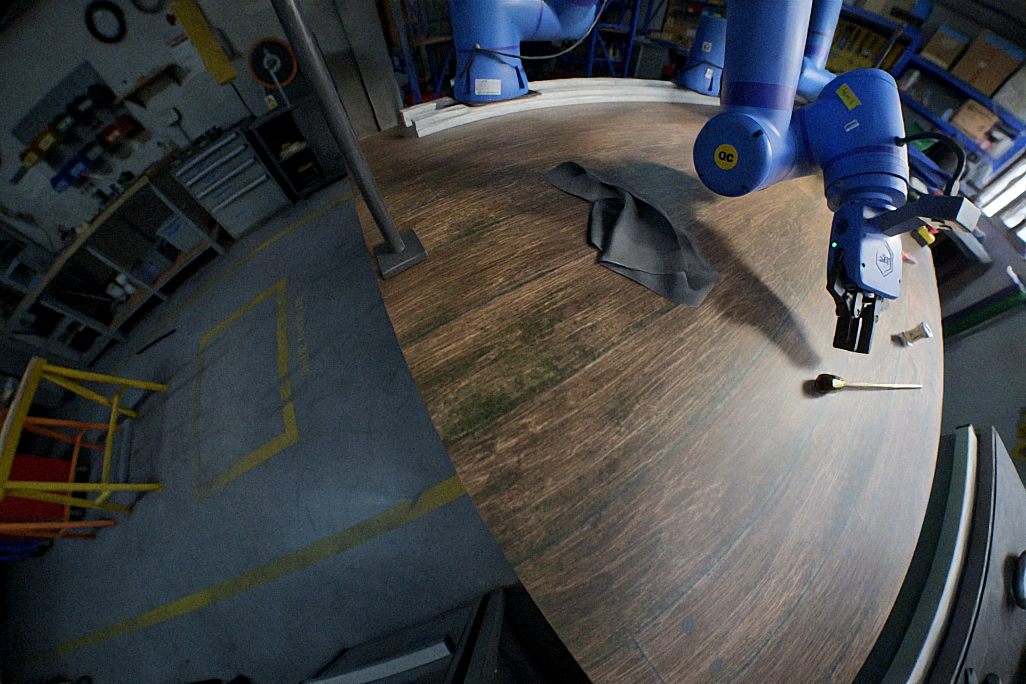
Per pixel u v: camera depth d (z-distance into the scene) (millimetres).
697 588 147
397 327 255
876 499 150
